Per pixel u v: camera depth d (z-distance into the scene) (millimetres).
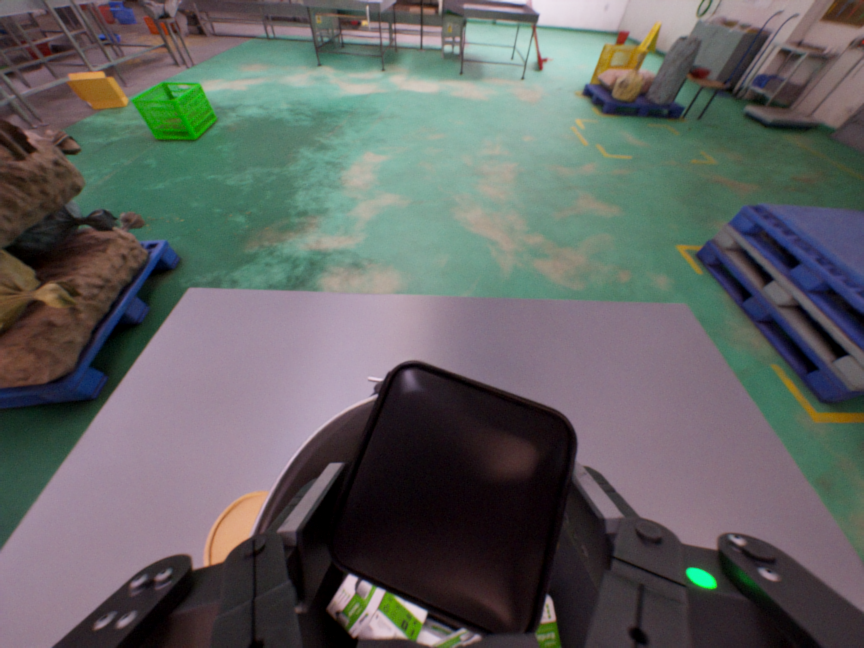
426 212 2428
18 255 1295
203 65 4783
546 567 83
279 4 5812
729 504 487
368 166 2876
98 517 429
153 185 2461
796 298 1631
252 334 644
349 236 2174
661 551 61
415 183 2718
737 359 1671
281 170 2734
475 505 85
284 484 247
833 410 1501
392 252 2087
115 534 418
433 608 81
